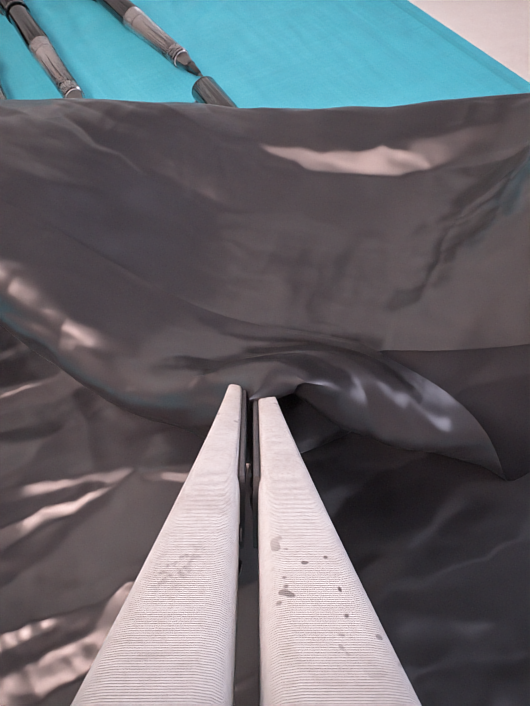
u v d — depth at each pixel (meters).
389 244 0.195
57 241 0.186
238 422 0.135
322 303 0.189
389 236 0.197
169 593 0.083
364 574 0.159
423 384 0.163
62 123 0.207
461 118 0.208
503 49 0.332
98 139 0.208
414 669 0.147
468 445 0.156
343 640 0.075
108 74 0.311
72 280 0.182
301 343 0.175
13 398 0.200
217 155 0.216
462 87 0.310
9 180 0.189
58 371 0.202
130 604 0.081
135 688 0.068
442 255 0.178
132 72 0.312
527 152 0.176
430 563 0.163
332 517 0.168
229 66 0.317
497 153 0.194
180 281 0.197
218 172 0.214
